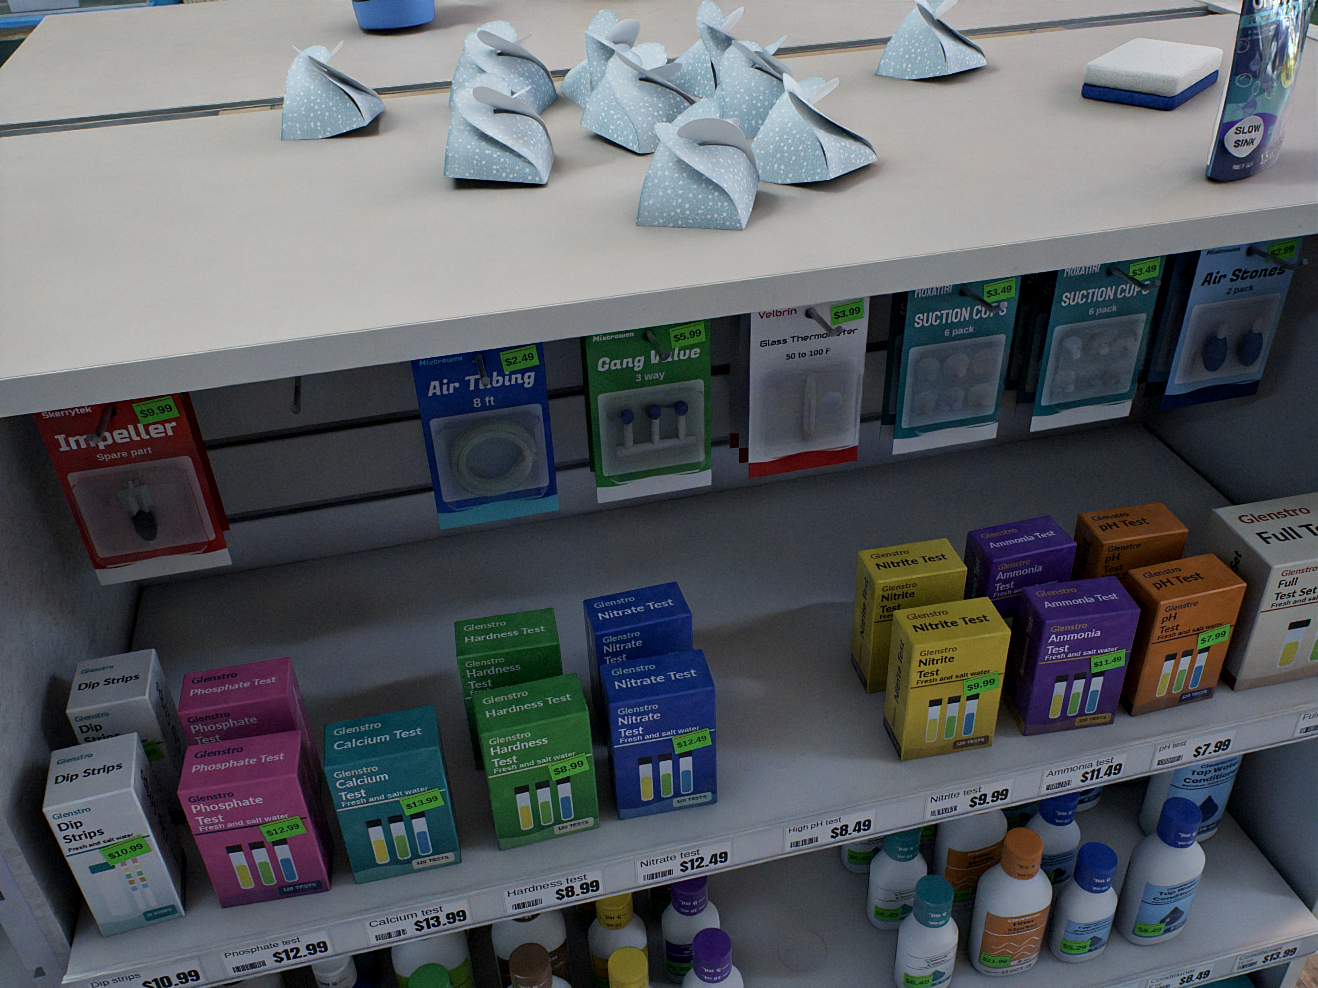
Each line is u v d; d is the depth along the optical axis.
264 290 0.602
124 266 0.635
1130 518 0.907
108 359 0.544
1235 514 0.889
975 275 0.624
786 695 0.918
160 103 0.898
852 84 0.875
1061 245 0.627
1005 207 0.660
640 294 0.584
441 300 0.584
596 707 0.885
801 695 0.917
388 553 1.090
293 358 0.559
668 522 1.115
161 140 0.820
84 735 0.770
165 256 0.644
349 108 0.803
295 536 1.071
